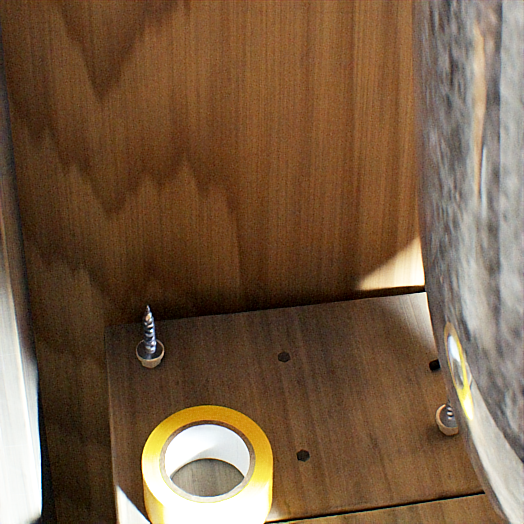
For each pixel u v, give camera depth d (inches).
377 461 23.12
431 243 12.92
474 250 11.53
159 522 21.83
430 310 13.74
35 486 23.63
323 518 22.20
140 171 24.59
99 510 29.39
